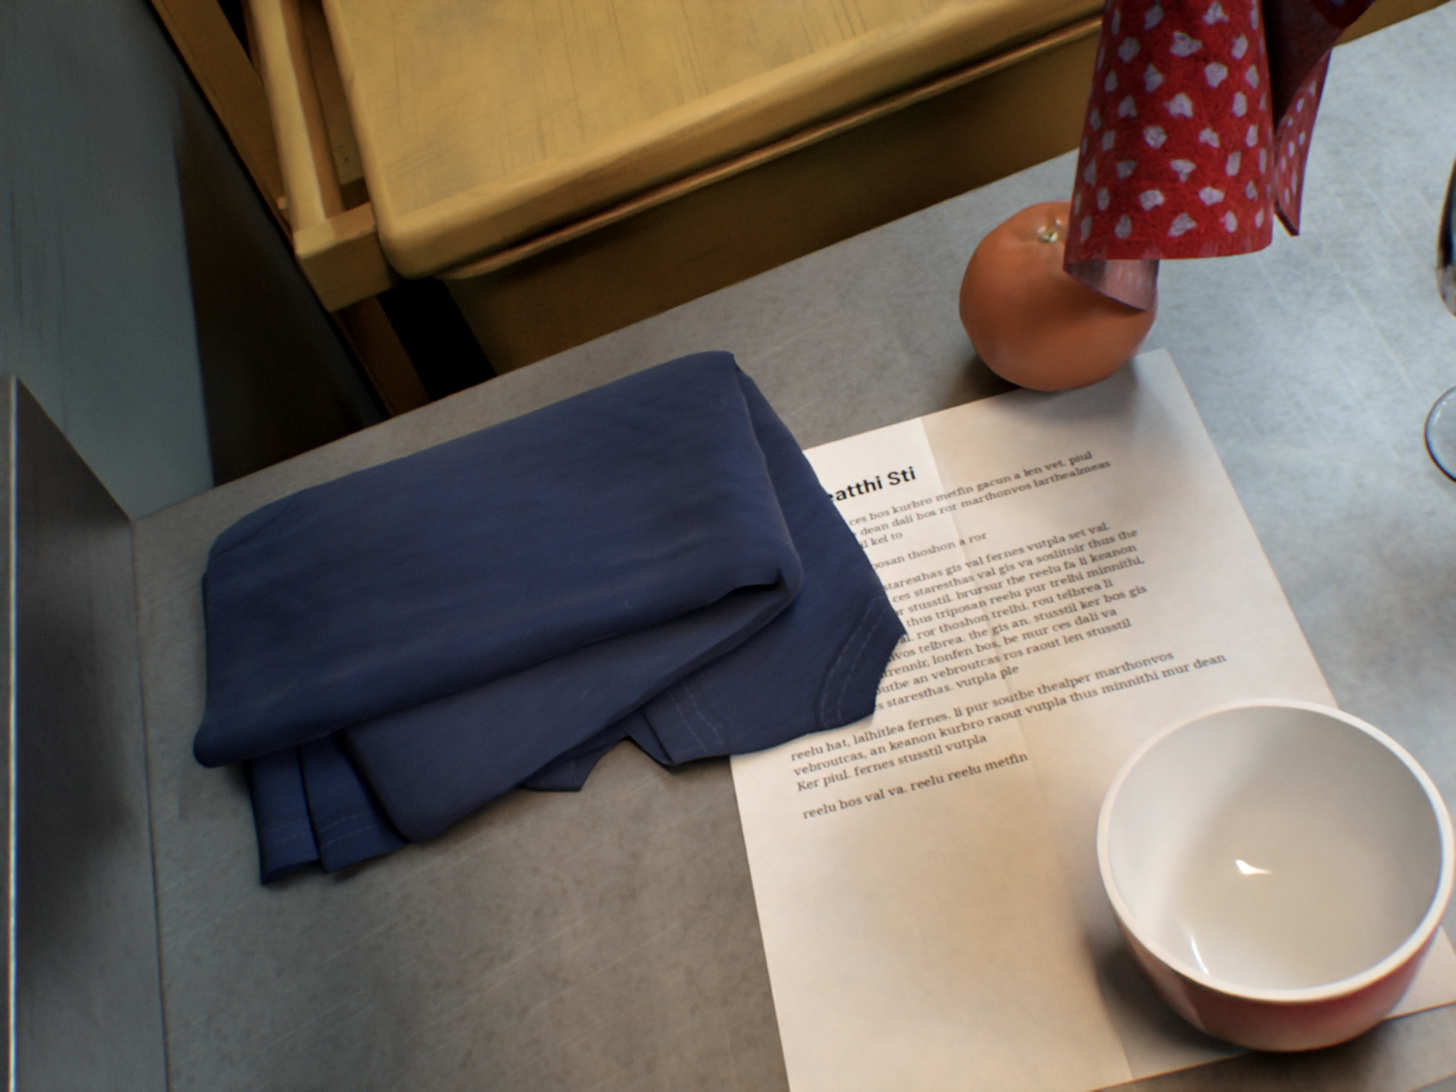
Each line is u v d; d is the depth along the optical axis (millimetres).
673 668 521
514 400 639
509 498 578
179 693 589
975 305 553
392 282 760
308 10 1425
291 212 772
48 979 448
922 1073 440
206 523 639
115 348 773
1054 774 484
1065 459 554
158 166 986
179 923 529
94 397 719
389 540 581
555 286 725
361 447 644
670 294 746
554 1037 473
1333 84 633
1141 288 524
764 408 588
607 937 488
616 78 699
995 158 741
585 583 549
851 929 470
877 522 557
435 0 773
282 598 582
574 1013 476
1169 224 404
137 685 591
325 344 1286
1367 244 580
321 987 502
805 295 634
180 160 1047
